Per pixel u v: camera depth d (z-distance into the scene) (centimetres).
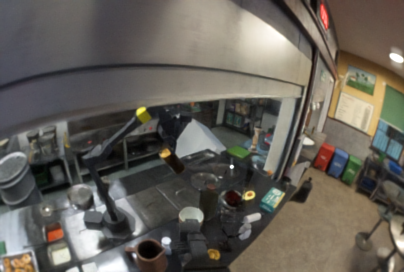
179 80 36.9
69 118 20.3
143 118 62.1
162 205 117.8
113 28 21.2
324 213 235.2
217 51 39.1
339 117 340.8
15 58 10.6
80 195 99.5
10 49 9.1
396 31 72.5
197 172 163.0
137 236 89.6
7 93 12.0
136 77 29.7
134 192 125.2
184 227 50.8
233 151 211.7
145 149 318.2
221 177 159.9
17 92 13.7
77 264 48.8
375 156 279.6
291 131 125.9
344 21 148.2
